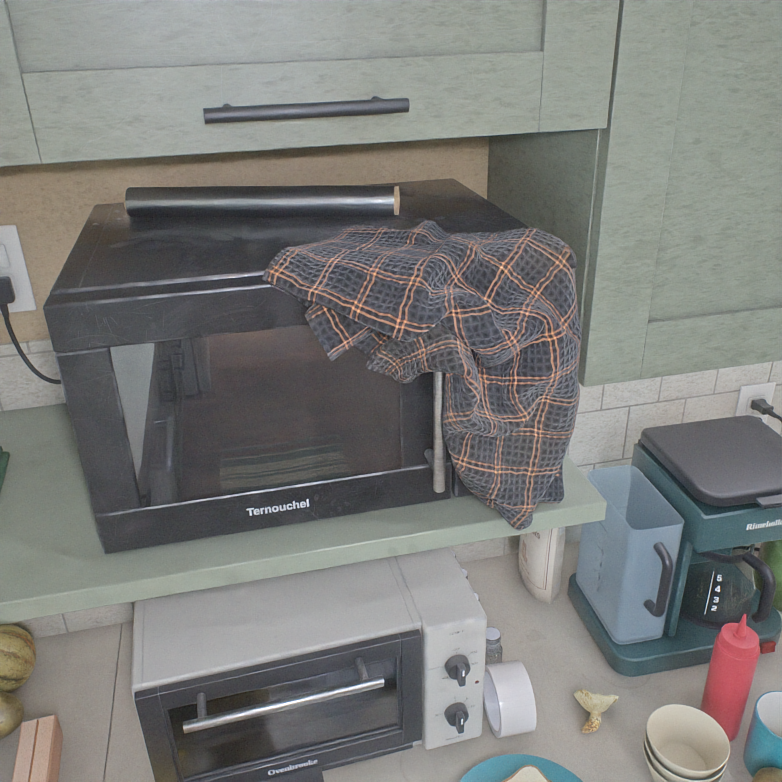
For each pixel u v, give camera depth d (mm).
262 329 664
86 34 592
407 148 1013
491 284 675
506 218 817
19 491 856
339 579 975
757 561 1079
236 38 617
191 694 835
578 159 784
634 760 992
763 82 741
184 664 854
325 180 1006
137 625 910
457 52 662
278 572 751
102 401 659
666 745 968
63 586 712
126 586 716
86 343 633
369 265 649
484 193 1066
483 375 697
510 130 696
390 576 978
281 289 644
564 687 1100
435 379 679
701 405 1320
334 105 609
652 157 740
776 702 975
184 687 830
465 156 1036
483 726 1044
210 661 857
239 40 618
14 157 611
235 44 619
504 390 692
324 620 910
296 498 750
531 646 1172
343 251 680
